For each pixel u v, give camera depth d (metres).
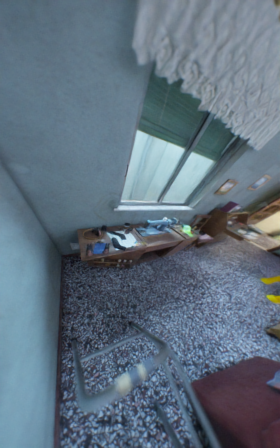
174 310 1.095
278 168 1.452
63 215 0.847
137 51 0.379
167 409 0.631
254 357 0.851
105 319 0.930
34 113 0.410
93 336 0.828
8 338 0.350
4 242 0.412
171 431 0.493
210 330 1.006
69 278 1.170
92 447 0.513
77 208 0.839
